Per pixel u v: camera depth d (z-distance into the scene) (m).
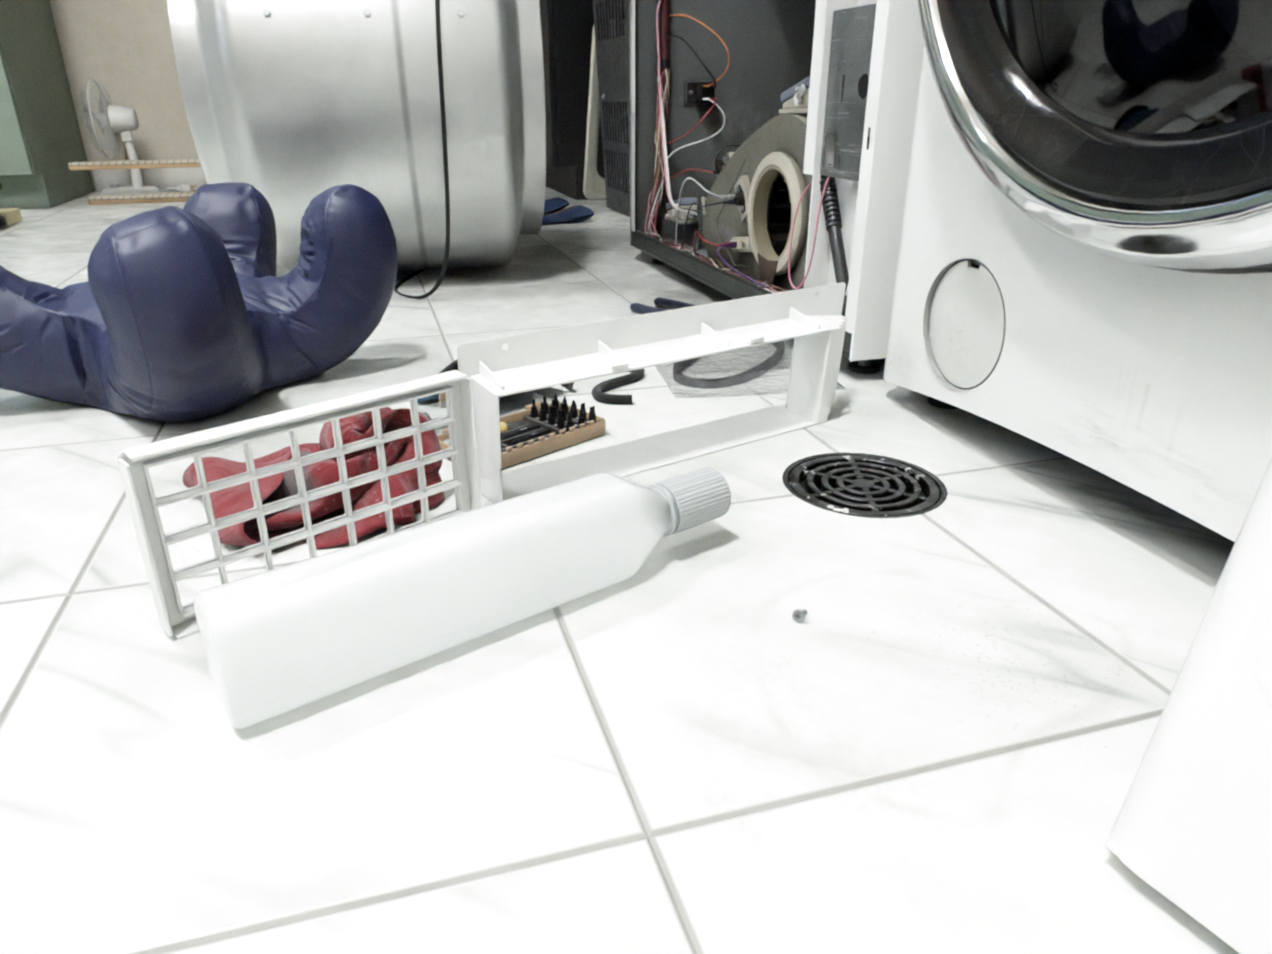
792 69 1.663
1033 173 0.599
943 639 0.522
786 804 0.403
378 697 0.474
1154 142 0.513
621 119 2.449
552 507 0.528
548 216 2.267
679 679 0.487
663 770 0.422
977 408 0.760
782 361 1.064
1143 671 0.492
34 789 0.411
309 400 0.935
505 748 0.436
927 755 0.431
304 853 0.376
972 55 0.645
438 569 0.479
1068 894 0.355
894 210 0.908
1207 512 0.553
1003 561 0.609
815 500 0.702
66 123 2.792
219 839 0.383
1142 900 0.353
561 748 0.436
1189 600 0.561
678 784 0.413
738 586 0.579
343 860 0.373
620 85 2.194
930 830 0.387
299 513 0.636
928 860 0.372
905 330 0.868
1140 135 0.525
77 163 2.590
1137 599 0.562
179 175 3.050
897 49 0.842
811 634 0.527
